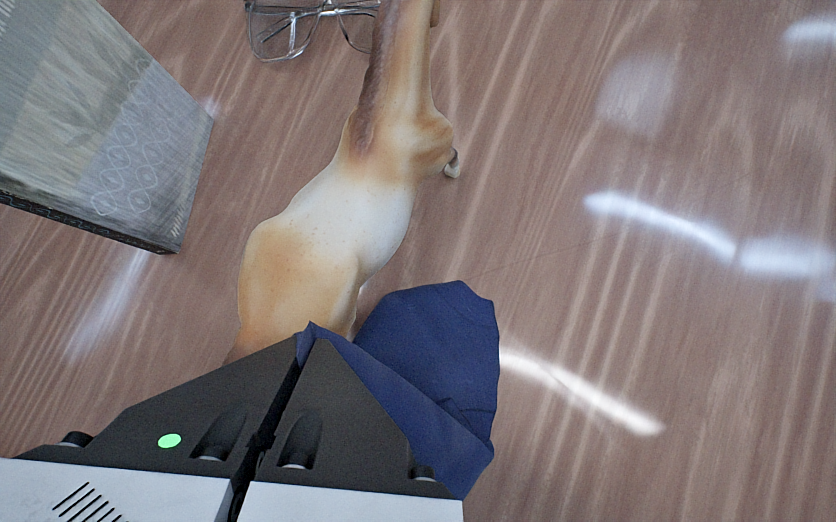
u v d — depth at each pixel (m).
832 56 0.289
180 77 0.326
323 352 0.134
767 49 0.294
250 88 0.319
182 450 0.086
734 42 0.297
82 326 0.290
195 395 0.103
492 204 0.286
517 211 0.283
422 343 0.259
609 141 0.289
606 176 0.284
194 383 0.108
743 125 0.284
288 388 0.129
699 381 0.253
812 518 0.234
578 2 0.313
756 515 0.237
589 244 0.275
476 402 0.255
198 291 0.289
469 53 0.311
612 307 0.266
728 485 0.241
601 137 0.290
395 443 0.098
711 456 0.244
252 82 0.320
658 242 0.272
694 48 0.298
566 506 0.245
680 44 0.300
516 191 0.286
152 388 0.277
